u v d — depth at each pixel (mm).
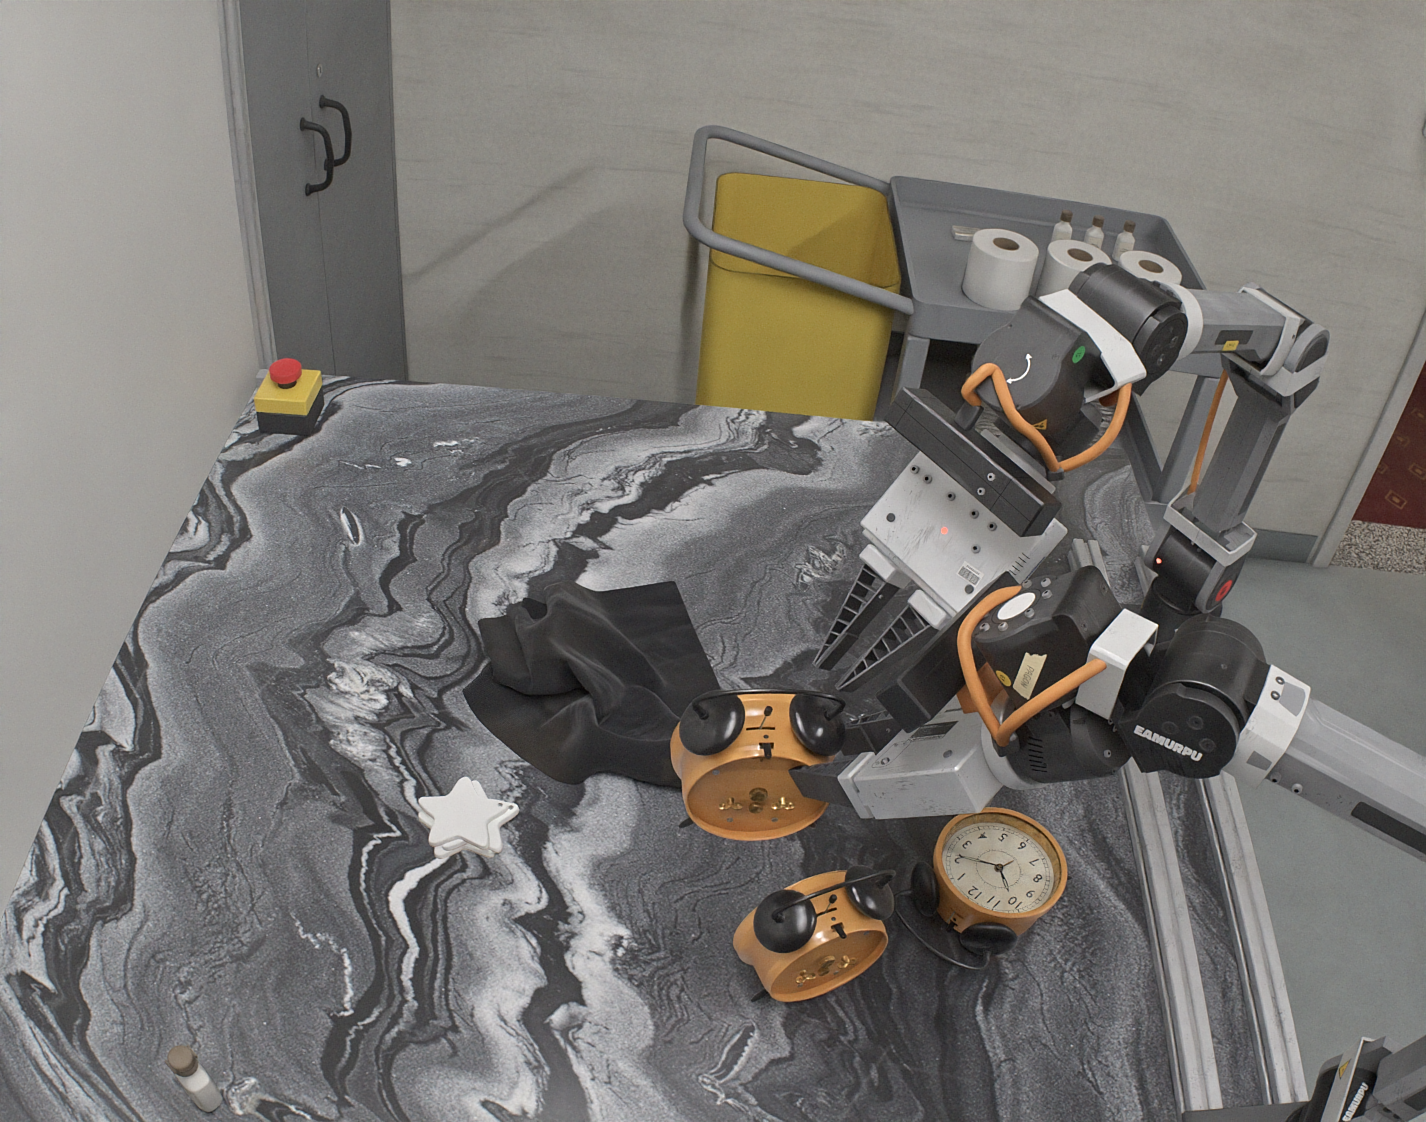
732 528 1391
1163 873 1030
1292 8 1908
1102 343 740
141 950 935
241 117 1307
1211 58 2003
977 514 791
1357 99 2004
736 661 1238
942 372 2338
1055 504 718
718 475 1461
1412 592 2730
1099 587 625
